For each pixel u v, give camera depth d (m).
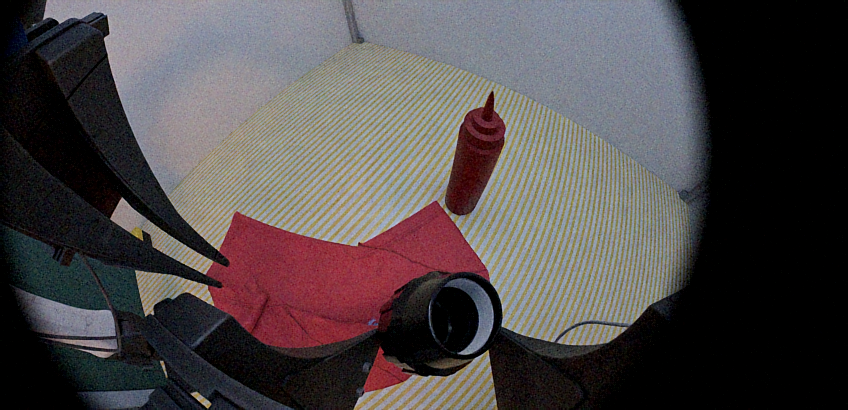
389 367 0.207
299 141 0.502
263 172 0.470
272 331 0.263
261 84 0.595
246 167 0.492
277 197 0.423
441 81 0.527
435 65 0.575
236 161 0.512
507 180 0.334
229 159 0.523
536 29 0.313
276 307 0.284
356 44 0.742
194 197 0.473
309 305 0.286
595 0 0.175
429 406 0.158
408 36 0.597
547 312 0.186
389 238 0.329
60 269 0.283
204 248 0.086
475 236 0.297
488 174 0.237
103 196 0.069
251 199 0.433
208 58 0.449
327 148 0.471
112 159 0.050
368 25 0.671
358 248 0.329
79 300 0.291
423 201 0.356
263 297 0.290
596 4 0.178
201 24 0.394
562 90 0.344
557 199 0.281
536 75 0.381
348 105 0.540
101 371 0.192
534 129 0.378
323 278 0.311
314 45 0.656
